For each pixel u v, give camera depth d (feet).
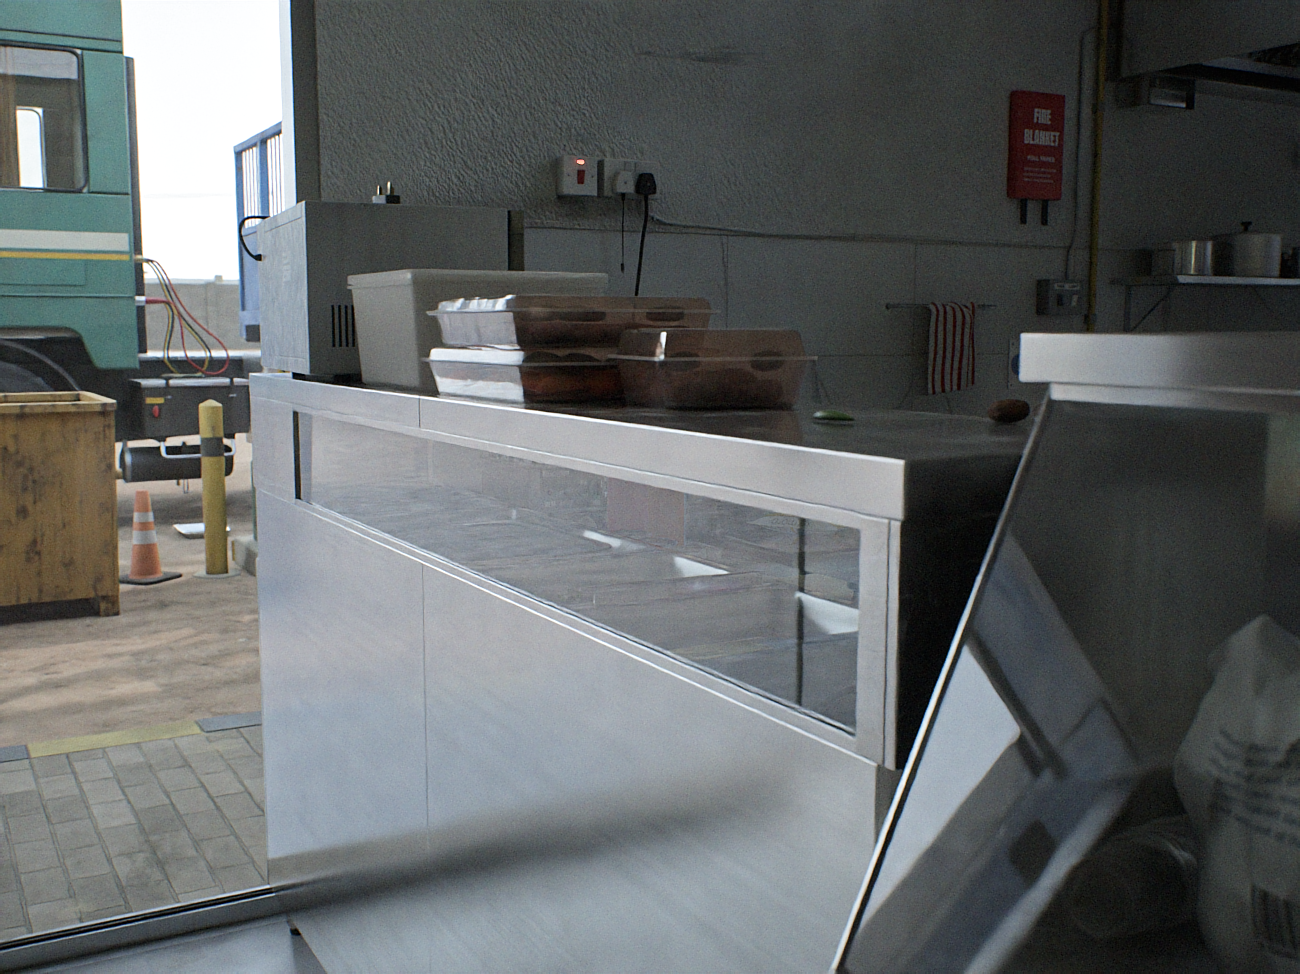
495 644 5.267
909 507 3.064
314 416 8.900
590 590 5.079
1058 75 12.104
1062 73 12.126
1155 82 12.415
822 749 3.391
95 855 10.433
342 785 7.328
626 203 10.035
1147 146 12.782
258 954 8.788
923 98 11.351
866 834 3.253
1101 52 12.222
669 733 4.082
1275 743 2.517
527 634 4.985
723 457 3.719
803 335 10.986
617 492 7.318
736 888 3.794
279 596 8.334
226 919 9.218
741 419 4.370
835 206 11.009
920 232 11.491
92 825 11.062
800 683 4.290
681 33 10.115
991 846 3.047
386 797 6.638
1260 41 10.967
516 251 7.570
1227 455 3.319
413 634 6.129
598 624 4.560
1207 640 3.357
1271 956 2.608
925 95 11.359
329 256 7.133
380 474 9.173
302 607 7.855
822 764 3.395
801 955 3.529
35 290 25.031
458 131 9.314
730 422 4.231
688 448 3.882
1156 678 3.274
